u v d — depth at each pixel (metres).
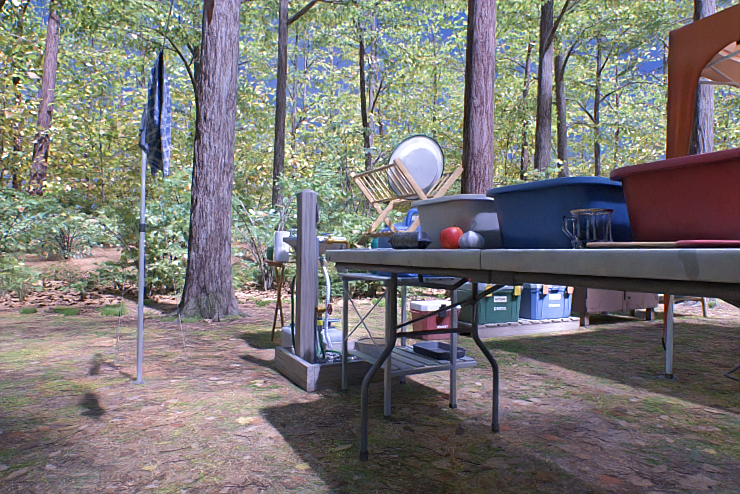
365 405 1.664
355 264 1.669
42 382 2.583
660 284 0.728
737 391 2.580
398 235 1.396
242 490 1.443
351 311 5.917
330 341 3.061
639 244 0.764
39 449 1.718
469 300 1.627
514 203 1.117
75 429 1.911
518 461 1.668
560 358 3.364
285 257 3.616
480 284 4.160
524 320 4.508
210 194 5.003
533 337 4.205
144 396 2.359
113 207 17.537
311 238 2.756
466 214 1.294
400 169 1.585
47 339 3.824
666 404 2.332
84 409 2.155
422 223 1.460
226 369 2.927
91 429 1.915
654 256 0.704
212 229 5.017
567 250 0.843
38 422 1.985
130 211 17.766
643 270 0.718
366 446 1.665
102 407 2.180
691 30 2.769
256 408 2.204
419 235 1.317
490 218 1.309
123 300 6.572
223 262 5.121
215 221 5.046
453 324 2.247
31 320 4.844
